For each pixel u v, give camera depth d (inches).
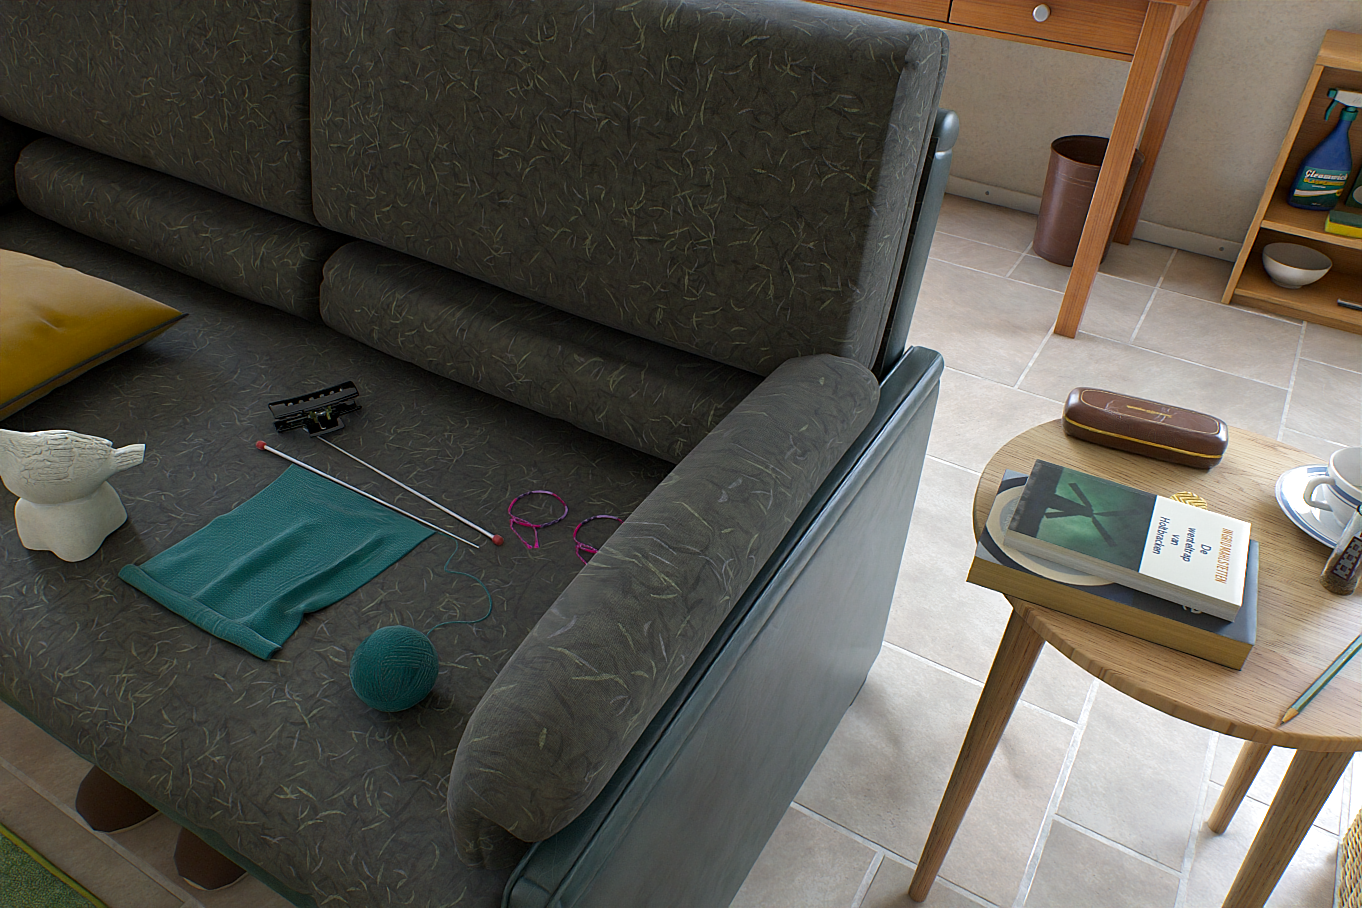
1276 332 94.44
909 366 46.47
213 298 60.24
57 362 49.50
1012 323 94.01
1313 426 82.26
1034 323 94.16
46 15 57.60
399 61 46.29
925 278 100.60
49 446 40.30
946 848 46.13
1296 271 95.23
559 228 45.00
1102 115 105.87
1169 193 106.28
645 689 29.50
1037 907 48.71
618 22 40.52
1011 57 107.60
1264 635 34.90
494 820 28.22
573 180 43.82
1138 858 51.01
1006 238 108.68
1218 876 50.35
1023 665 38.91
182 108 54.15
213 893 47.80
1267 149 99.80
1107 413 42.60
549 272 46.16
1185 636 33.77
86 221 61.92
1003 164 113.51
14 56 60.09
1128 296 99.10
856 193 38.53
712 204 40.93
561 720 28.42
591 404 47.43
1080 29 79.95
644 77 40.56
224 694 37.26
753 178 39.81
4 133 64.75
